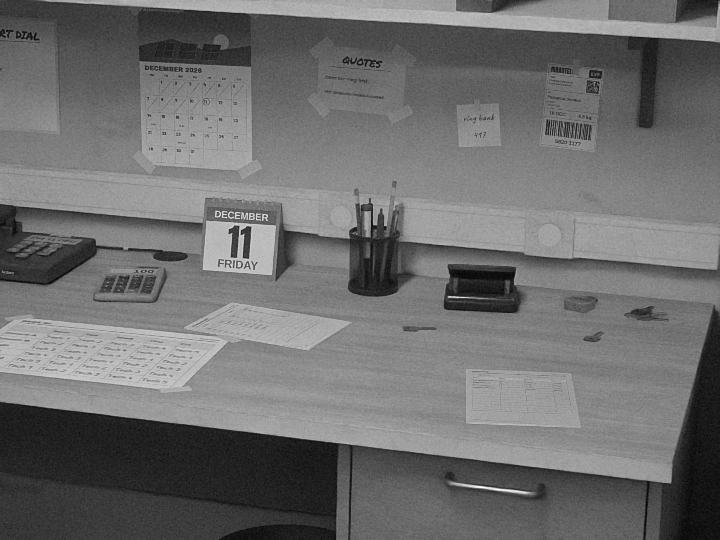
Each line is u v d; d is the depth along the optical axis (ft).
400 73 9.425
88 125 9.993
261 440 10.043
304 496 10.064
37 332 8.531
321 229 9.671
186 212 9.867
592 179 9.304
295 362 8.200
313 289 9.353
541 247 9.366
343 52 9.479
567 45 9.153
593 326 8.837
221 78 9.699
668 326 8.865
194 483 10.231
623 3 8.128
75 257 9.605
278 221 9.461
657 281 9.355
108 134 9.975
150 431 10.218
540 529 7.479
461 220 9.453
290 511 10.297
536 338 8.629
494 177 9.443
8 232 9.819
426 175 9.541
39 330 8.563
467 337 8.619
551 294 9.363
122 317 8.806
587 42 9.122
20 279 9.326
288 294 9.254
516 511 7.487
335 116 9.590
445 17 8.316
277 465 10.057
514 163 9.393
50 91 9.986
